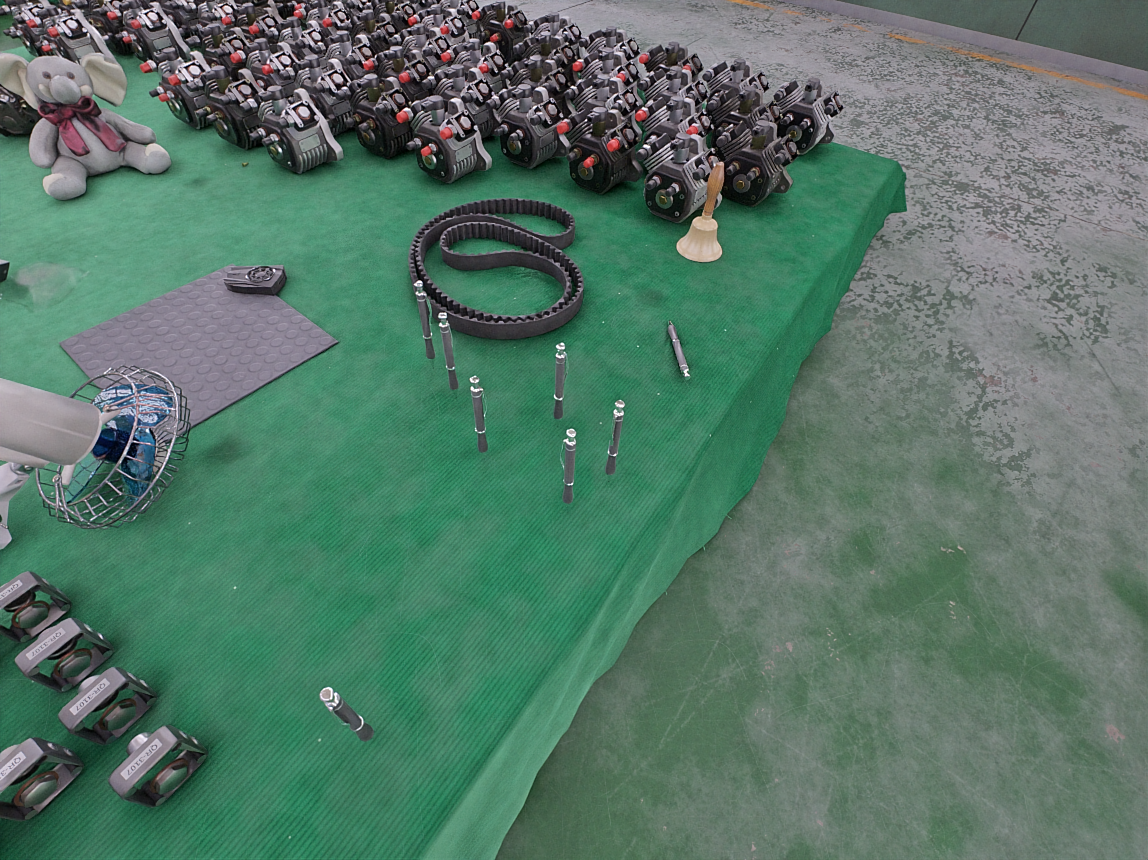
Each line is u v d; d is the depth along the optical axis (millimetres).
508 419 752
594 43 1440
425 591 592
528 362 824
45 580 533
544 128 1133
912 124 1886
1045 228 1471
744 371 832
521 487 683
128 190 1087
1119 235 1470
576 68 1312
